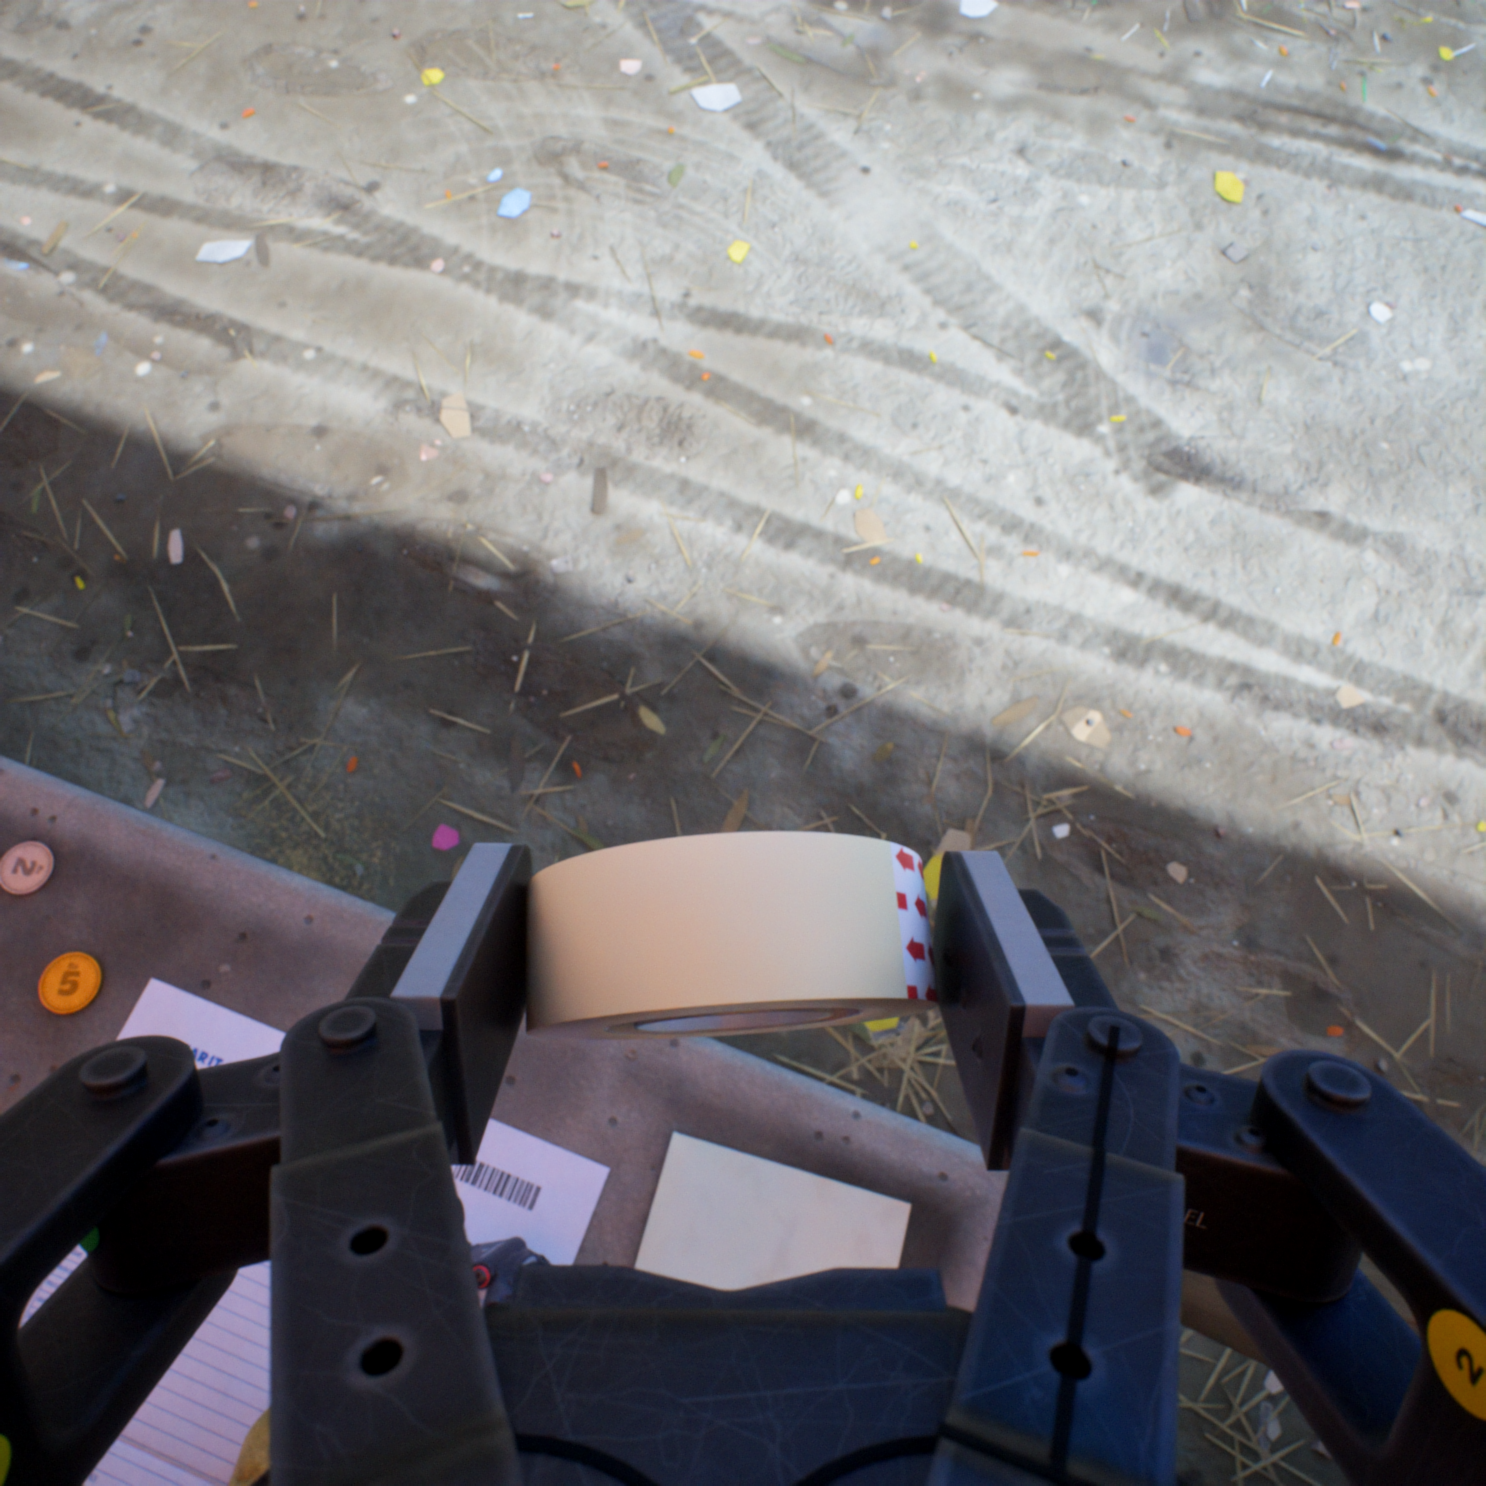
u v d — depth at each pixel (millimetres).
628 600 1417
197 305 1559
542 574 1424
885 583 1436
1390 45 1816
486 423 1504
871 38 1785
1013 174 1690
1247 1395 1120
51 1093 85
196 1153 86
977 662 1403
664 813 1318
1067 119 1738
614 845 1302
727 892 112
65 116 1676
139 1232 87
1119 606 1434
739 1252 390
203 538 1429
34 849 434
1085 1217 69
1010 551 1458
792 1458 60
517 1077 411
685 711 1366
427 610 1402
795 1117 409
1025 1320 62
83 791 448
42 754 1321
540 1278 72
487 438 1496
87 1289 90
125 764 1319
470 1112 107
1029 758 1357
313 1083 87
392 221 1623
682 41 1770
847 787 1337
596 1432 61
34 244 1588
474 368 1535
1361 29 1826
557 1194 396
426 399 1515
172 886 432
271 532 1435
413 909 124
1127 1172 73
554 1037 138
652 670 1383
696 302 1587
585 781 1329
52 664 1363
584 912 116
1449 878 1316
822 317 1581
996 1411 56
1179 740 1375
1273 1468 1099
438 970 105
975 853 132
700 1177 399
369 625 1393
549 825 1308
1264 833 1331
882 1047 1228
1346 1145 83
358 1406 56
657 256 1615
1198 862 1313
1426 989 1271
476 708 1358
